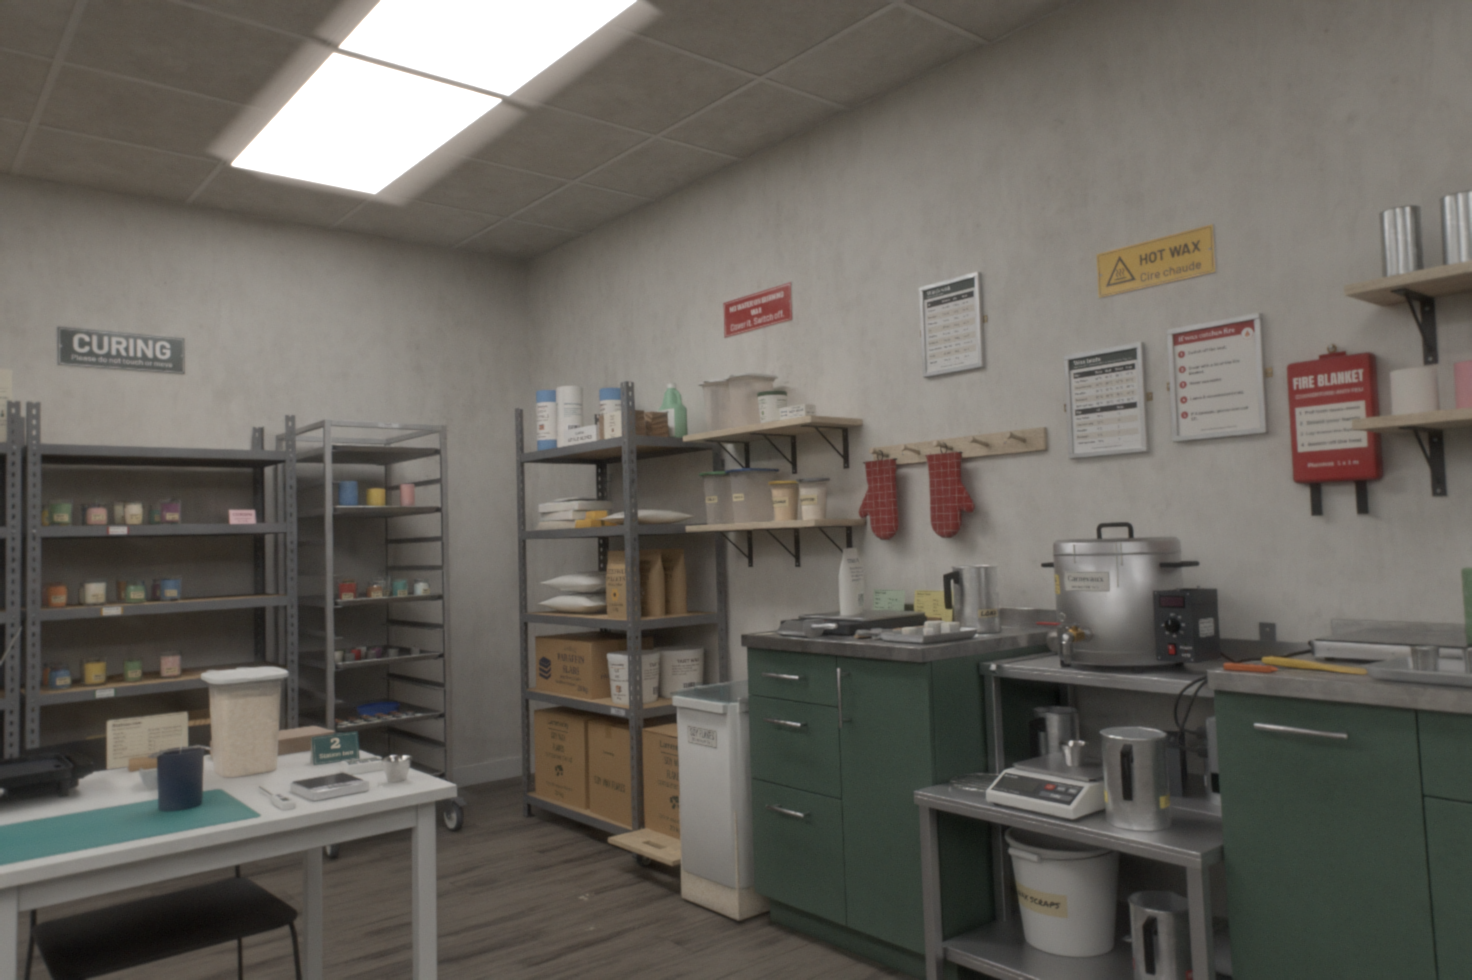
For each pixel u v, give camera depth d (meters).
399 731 4.884
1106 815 2.321
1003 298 3.294
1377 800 1.923
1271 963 2.064
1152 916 2.304
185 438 4.573
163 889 3.835
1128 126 2.976
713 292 4.428
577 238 5.279
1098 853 2.529
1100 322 3.035
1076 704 3.087
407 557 5.172
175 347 4.566
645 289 4.817
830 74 3.522
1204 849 2.115
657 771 3.895
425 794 1.984
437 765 5.209
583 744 4.349
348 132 3.855
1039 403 3.190
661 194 4.667
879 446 3.693
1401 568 2.445
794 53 3.363
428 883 2.009
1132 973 2.451
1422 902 1.870
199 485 4.597
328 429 4.254
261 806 1.914
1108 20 3.028
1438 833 1.851
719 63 3.407
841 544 3.833
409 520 5.189
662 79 3.518
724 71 3.474
